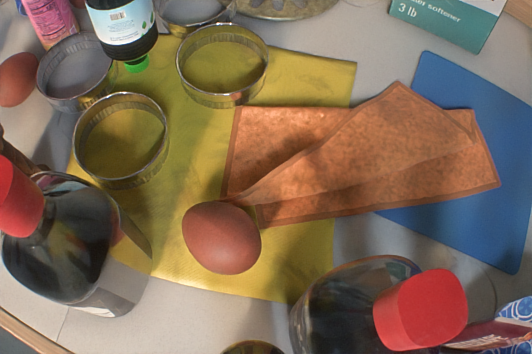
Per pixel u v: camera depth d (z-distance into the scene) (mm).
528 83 508
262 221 426
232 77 488
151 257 392
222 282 406
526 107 488
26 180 215
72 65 494
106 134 458
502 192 443
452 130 451
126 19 383
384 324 201
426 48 516
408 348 191
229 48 502
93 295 284
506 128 474
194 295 402
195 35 478
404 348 194
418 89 487
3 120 466
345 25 523
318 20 524
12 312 386
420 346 176
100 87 457
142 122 465
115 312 352
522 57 525
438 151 442
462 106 482
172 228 423
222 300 401
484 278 412
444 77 496
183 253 415
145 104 455
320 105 477
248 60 496
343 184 430
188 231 377
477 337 278
